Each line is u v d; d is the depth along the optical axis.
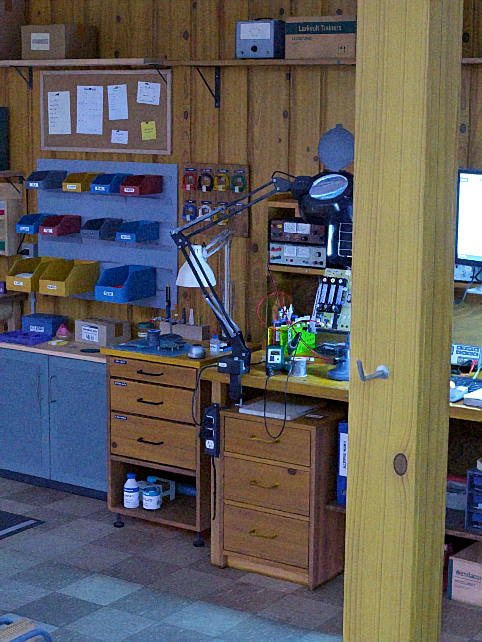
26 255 6.070
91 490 5.621
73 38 5.568
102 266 5.853
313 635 4.204
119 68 5.670
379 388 2.006
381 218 1.965
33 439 5.700
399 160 1.935
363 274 1.995
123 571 4.760
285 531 4.612
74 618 4.325
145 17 5.555
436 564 2.095
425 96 1.898
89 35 5.646
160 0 5.500
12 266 5.887
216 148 5.443
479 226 4.269
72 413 5.551
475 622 4.315
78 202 5.886
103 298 5.560
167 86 5.519
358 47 1.948
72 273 5.708
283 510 4.605
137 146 5.658
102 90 5.723
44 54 5.605
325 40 4.862
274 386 4.477
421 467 2.008
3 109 6.030
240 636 4.192
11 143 6.081
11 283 5.848
